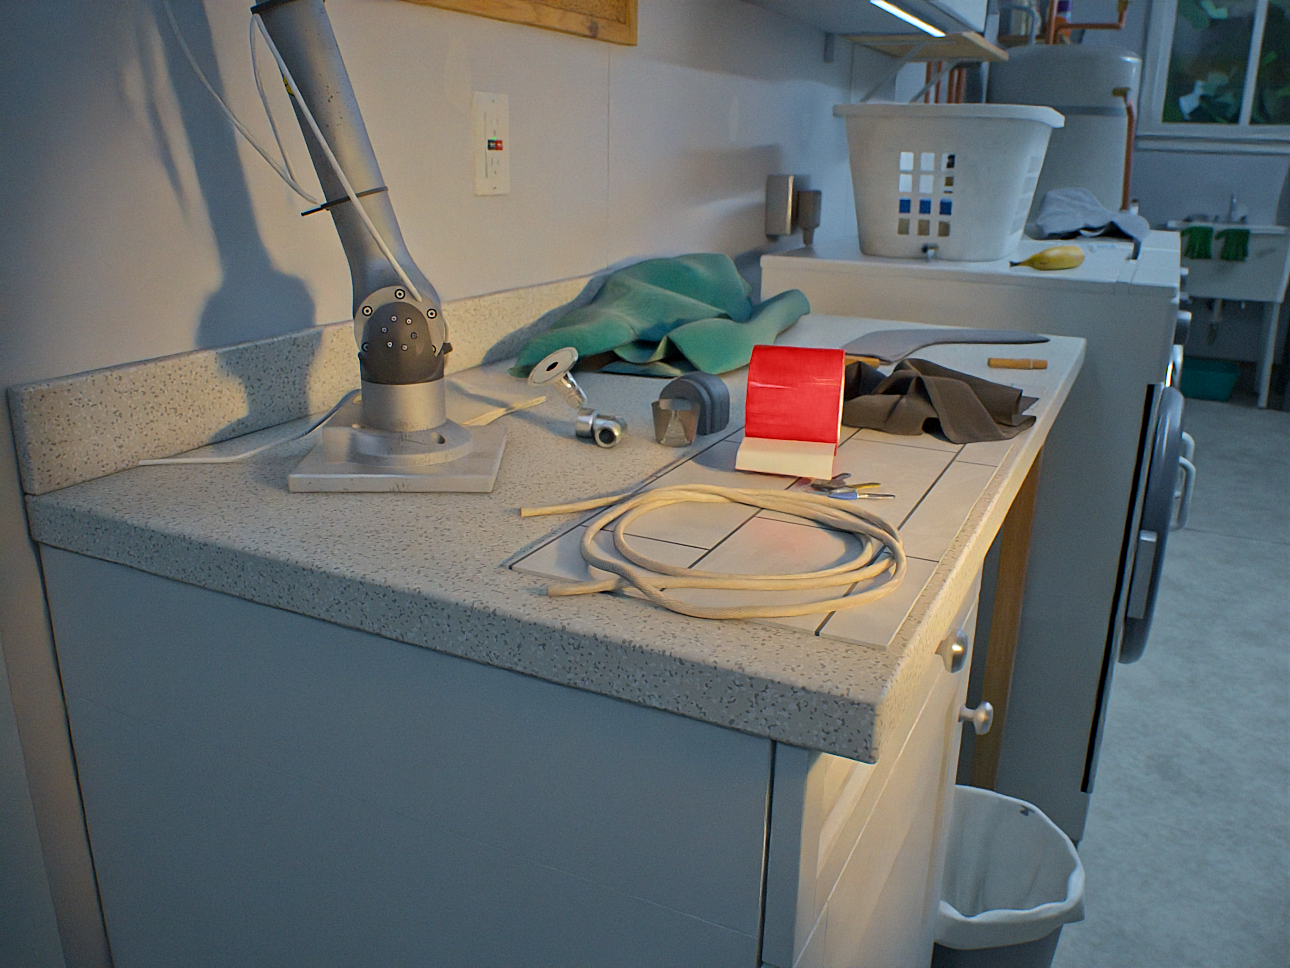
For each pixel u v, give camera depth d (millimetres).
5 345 738
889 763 753
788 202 2044
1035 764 1809
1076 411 1630
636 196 1569
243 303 930
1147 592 1741
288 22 722
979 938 1223
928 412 946
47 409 754
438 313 773
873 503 773
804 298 1565
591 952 635
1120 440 1613
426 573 637
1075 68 3467
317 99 740
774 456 820
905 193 1763
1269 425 4851
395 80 1063
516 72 1249
